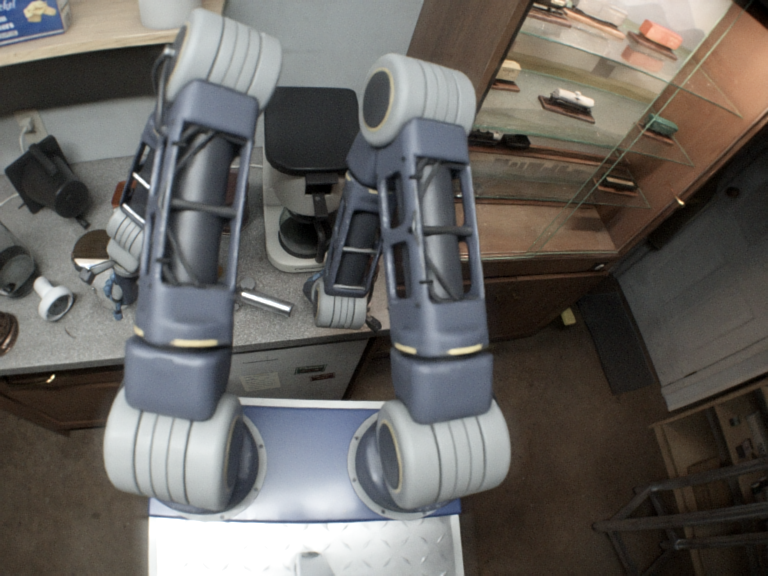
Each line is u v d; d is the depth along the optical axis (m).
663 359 2.283
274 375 1.072
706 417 2.164
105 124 0.825
